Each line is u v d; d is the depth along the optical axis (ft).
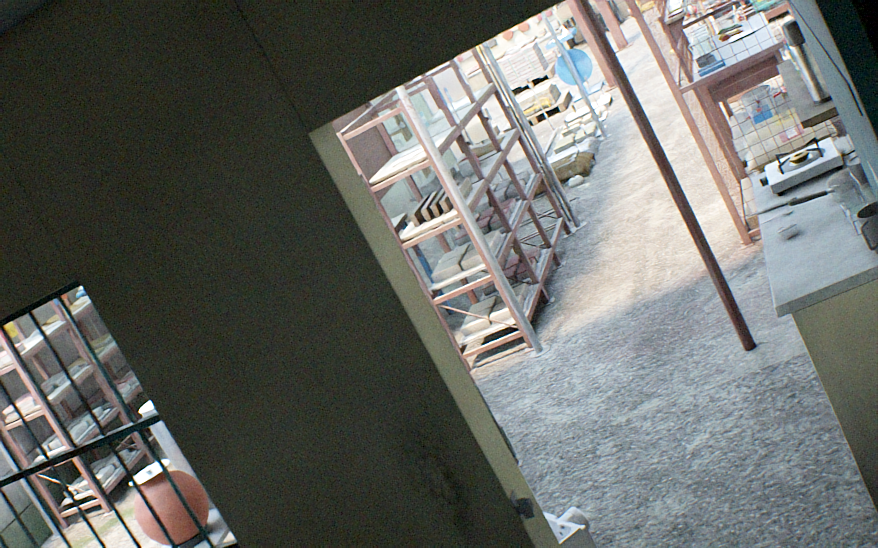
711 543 12.863
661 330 19.826
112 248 8.840
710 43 26.355
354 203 8.222
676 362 18.207
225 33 7.961
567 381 19.985
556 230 28.039
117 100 8.398
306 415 8.800
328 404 8.707
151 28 8.121
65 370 9.673
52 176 8.793
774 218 13.439
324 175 8.090
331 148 8.270
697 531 13.267
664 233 24.951
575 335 21.959
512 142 27.595
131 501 27.245
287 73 7.920
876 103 3.600
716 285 16.951
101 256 8.896
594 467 16.330
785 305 11.021
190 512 9.766
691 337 18.815
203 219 8.506
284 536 9.258
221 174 8.336
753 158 20.851
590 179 33.714
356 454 8.780
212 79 8.108
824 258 11.482
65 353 31.447
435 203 22.916
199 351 8.907
